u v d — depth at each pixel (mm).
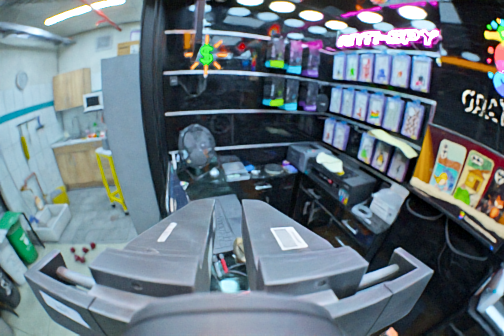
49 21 834
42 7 528
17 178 1019
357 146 1297
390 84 930
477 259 329
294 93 1306
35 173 1371
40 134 1517
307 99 1362
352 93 1204
